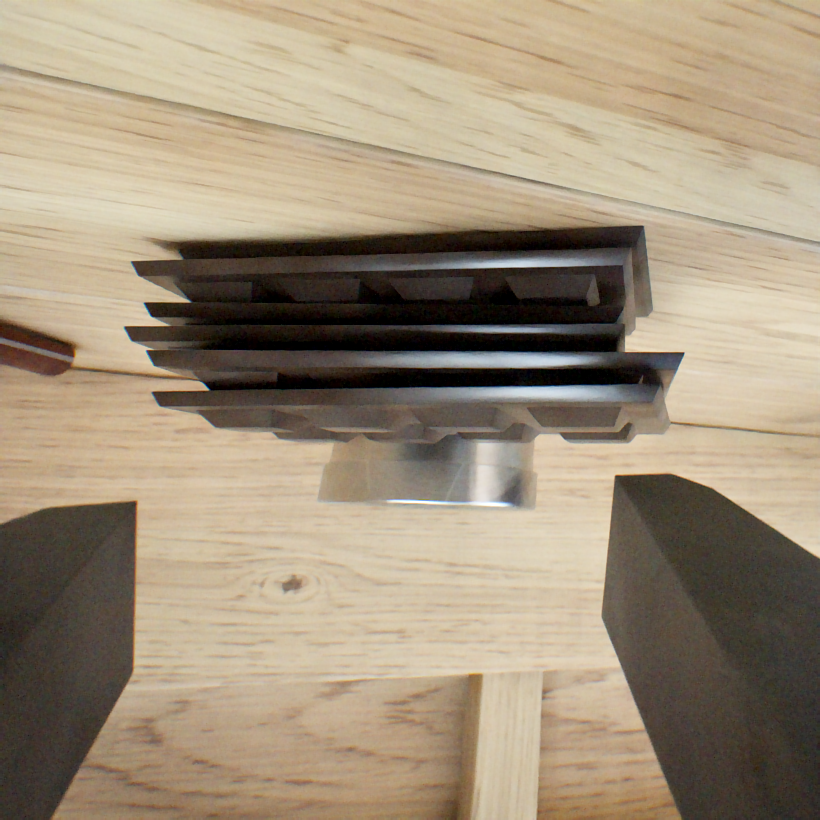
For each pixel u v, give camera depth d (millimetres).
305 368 141
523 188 131
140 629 273
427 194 133
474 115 107
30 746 58
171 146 119
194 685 272
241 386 149
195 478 305
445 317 155
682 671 69
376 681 333
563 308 152
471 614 322
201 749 297
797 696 56
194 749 296
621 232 145
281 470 320
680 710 69
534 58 93
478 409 141
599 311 152
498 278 147
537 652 325
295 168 125
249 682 279
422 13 86
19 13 88
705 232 146
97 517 74
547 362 136
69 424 296
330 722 319
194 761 295
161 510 294
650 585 79
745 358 254
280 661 286
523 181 131
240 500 307
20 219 151
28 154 123
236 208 142
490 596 329
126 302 212
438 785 323
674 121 107
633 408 136
